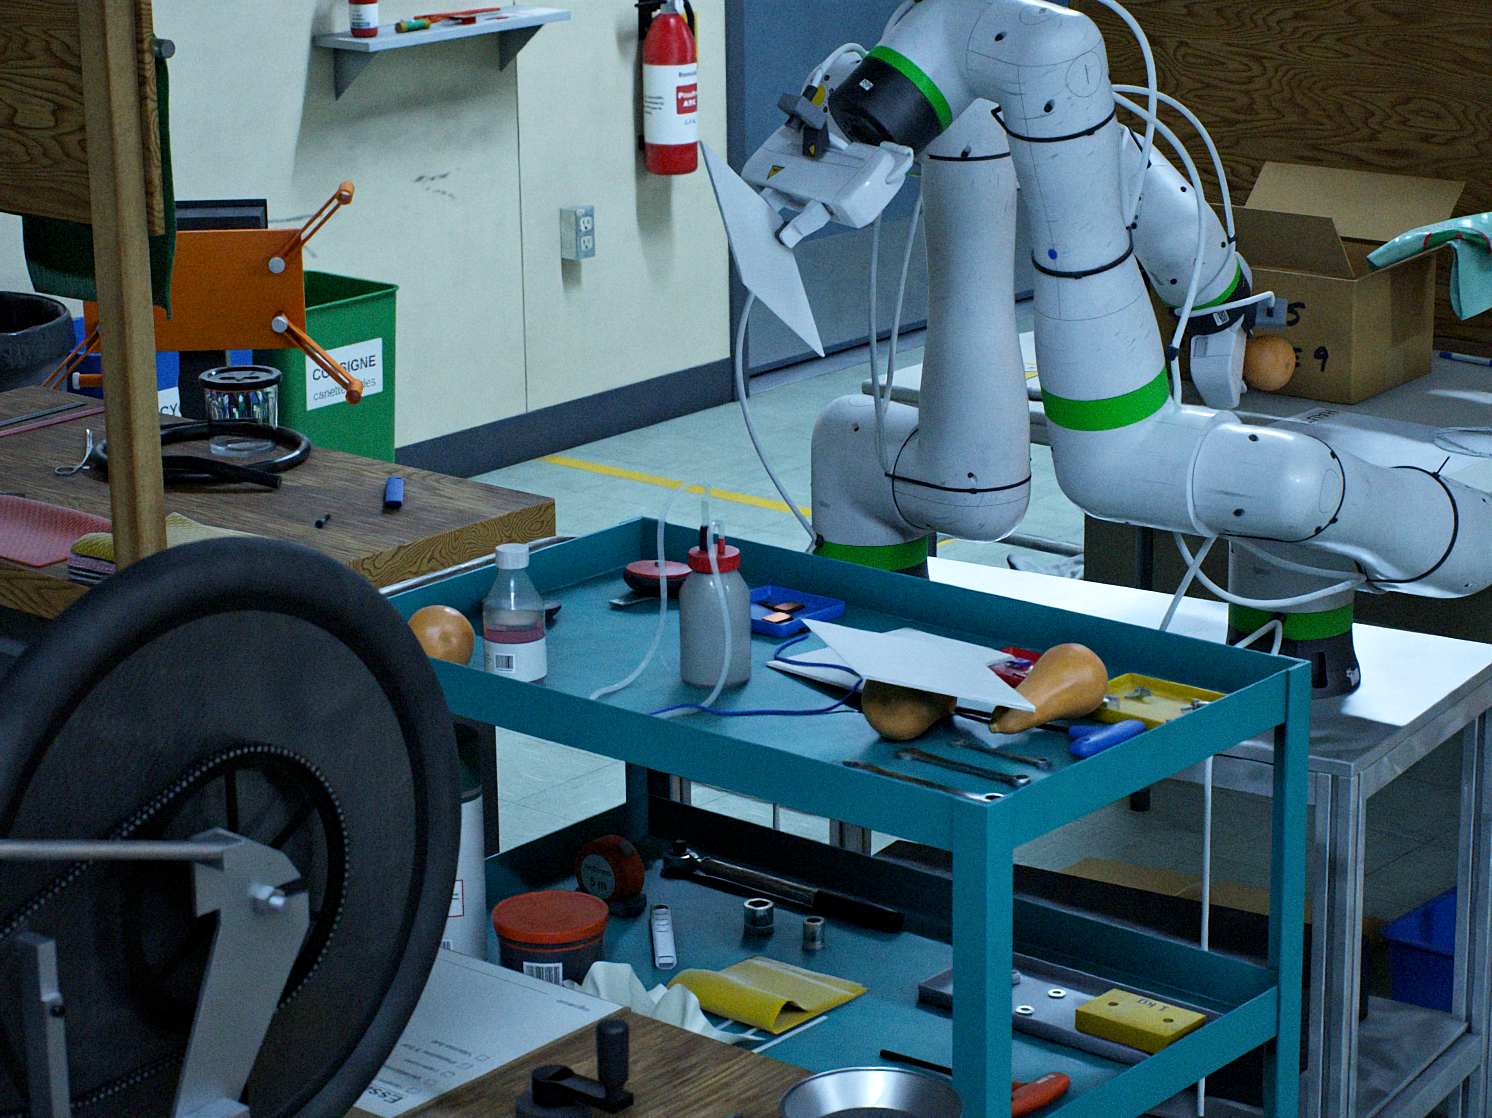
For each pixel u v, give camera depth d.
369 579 3.596
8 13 3.378
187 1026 2.472
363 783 2.594
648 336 7.525
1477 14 4.777
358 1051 2.633
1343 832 3.707
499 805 5.338
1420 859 5.070
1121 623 3.315
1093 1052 3.223
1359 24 4.897
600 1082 2.810
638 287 7.475
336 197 4.866
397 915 2.647
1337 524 3.473
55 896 2.390
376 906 2.627
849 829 4.555
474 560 3.615
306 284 6.684
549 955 3.297
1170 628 4.137
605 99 7.301
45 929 2.388
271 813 2.526
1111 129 3.358
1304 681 3.190
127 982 2.450
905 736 3.123
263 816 2.520
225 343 4.981
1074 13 3.313
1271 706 3.162
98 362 6.030
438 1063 2.926
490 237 7.114
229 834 2.435
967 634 3.436
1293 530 3.435
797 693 3.271
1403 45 4.860
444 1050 2.951
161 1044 2.485
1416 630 5.097
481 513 3.732
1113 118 3.360
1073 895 4.276
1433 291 4.678
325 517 3.704
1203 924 3.789
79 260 3.542
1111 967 3.412
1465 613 5.038
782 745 3.133
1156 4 5.104
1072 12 3.315
